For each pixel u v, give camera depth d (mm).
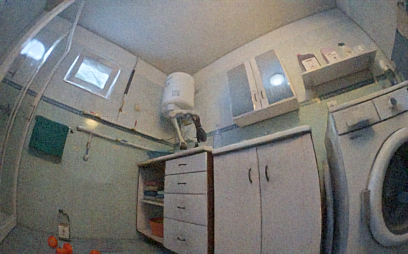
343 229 338
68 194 897
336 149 466
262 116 1240
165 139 1929
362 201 267
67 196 883
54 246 449
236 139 1439
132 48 1756
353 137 364
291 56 1246
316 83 992
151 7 1230
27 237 321
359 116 340
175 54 1940
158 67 2158
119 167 1392
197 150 984
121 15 1246
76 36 1153
